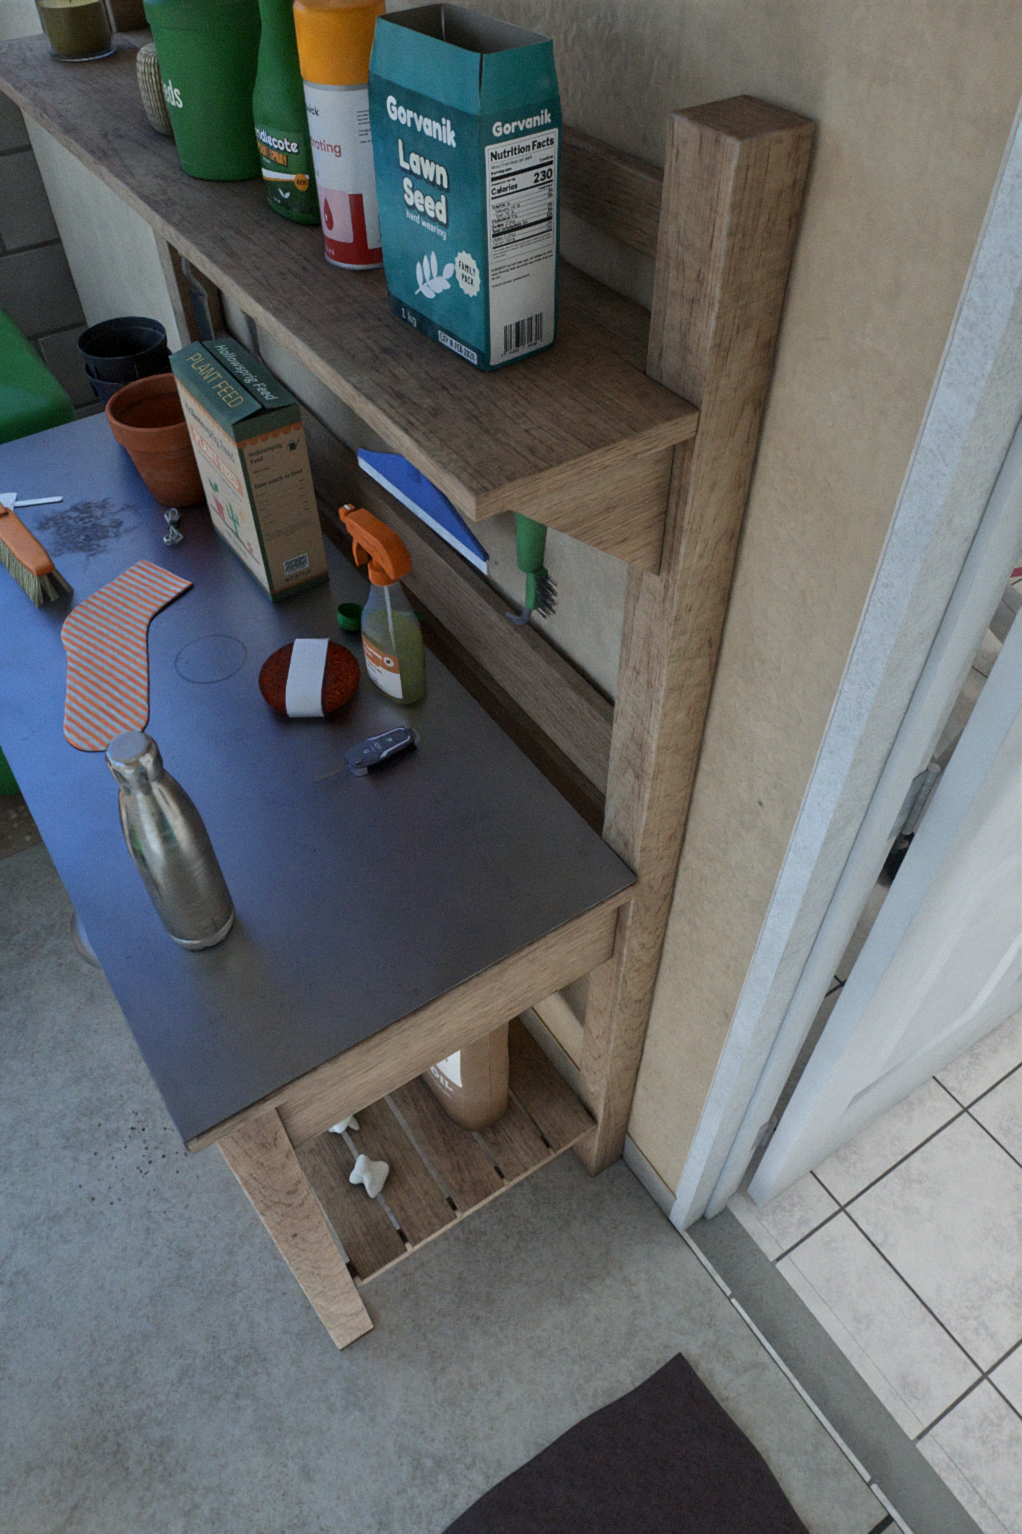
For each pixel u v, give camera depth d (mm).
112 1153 1765
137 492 1524
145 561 1409
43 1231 1680
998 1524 1407
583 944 1148
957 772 892
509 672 1207
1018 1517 1411
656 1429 1482
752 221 595
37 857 2180
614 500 713
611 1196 1712
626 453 660
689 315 645
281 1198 1086
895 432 633
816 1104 1372
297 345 748
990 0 475
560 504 686
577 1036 1685
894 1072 1589
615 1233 1673
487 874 1068
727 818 998
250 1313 1598
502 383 697
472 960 1001
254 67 890
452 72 589
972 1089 1826
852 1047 1266
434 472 644
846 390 651
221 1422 1500
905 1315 1586
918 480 633
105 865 1079
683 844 1096
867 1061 1382
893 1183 1720
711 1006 1208
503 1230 1678
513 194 630
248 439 1180
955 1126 1783
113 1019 1932
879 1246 1654
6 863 2170
